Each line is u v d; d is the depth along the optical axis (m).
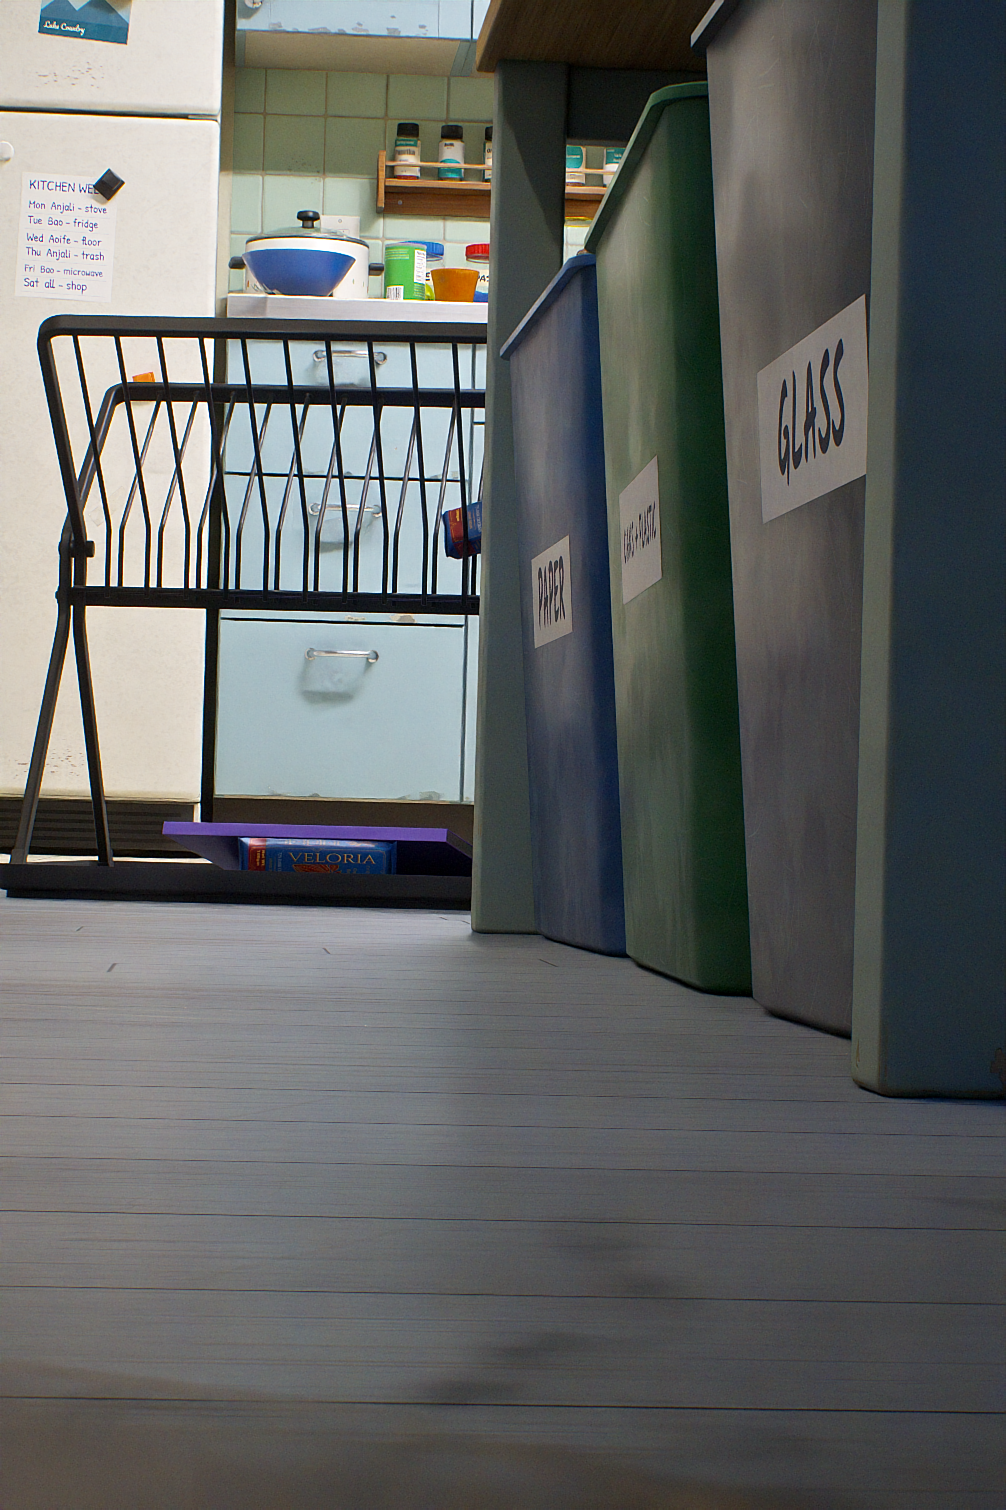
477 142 6.768
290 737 6.121
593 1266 0.475
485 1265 0.473
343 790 6.126
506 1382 0.372
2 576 5.935
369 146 6.753
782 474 1.092
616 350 1.537
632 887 1.557
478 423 6.172
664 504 1.360
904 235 0.809
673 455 1.321
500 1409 0.355
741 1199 0.569
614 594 1.592
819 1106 0.773
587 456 1.684
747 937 1.300
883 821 0.808
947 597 0.808
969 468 0.808
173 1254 0.475
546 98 2.044
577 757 1.757
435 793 6.136
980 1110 0.774
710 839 1.304
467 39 6.456
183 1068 0.839
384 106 6.756
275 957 1.570
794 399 1.068
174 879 2.626
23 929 1.874
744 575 1.169
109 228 5.957
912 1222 0.541
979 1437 0.346
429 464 6.146
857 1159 0.646
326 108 6.748
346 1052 0.915
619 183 1.460
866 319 0.962
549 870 1.897
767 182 1.102
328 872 2.737
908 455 0.807
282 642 6.122
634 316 1.451
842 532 1.005
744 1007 1.221
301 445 6.131
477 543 2.828
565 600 1.780
